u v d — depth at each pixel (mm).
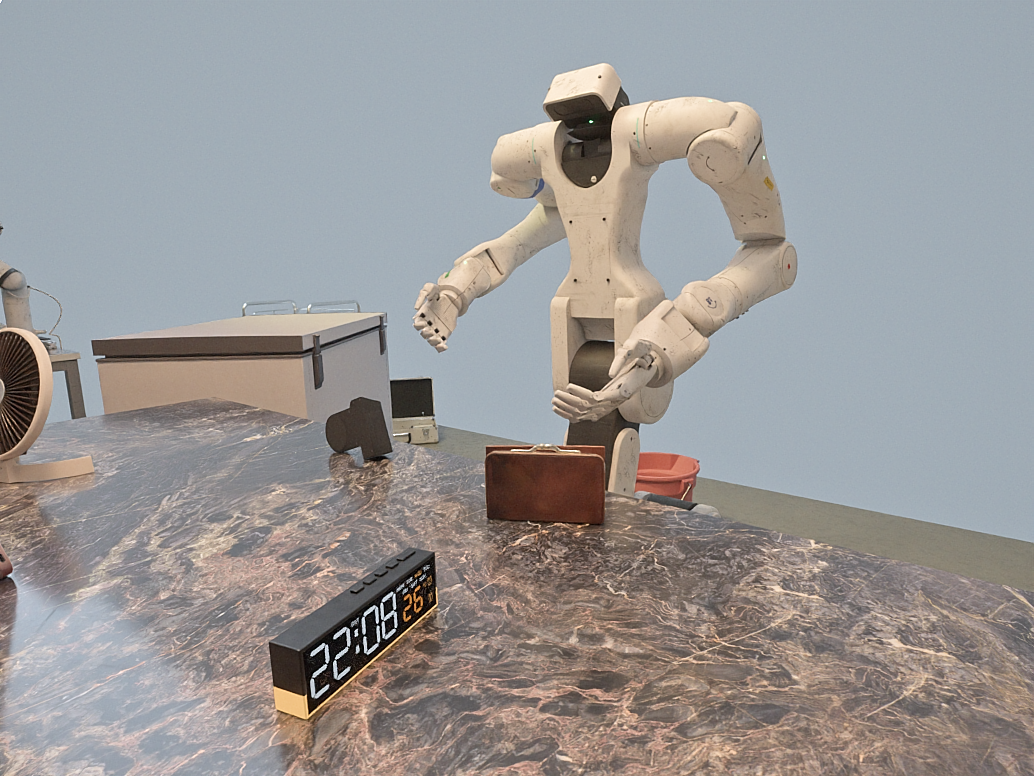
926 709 427
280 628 545
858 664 477
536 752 398
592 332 1288
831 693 446
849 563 639
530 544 702
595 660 491
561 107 1124
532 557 670
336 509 820
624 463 1241
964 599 565
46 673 487
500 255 1428
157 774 385
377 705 445
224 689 465
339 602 481
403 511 808
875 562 640
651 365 875
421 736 414
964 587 586
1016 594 571
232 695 458
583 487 745
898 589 586
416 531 745
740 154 997
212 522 785
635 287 1163
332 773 384
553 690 457
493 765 388
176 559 683
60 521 798
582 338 1298
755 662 483
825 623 533
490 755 396
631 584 608
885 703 434
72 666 496
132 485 933
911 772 374
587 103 1093
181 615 569
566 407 826
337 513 806
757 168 1046
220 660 500
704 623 538
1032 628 517
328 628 446
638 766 384
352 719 431
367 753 400
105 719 435
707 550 677
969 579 600
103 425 1325
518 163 1247
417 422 4144
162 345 1819
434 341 1195
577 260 1215
